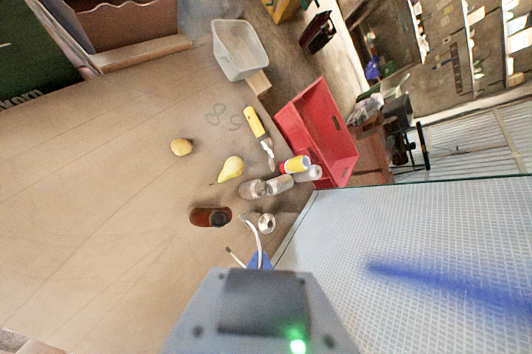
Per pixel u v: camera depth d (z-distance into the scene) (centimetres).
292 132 67.3
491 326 16.5
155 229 34.7
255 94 55.5
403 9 196.4
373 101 206.1
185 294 37.3
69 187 27.1
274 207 55.9
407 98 211.9
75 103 28.1
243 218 25.5
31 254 23.9
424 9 207.0
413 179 207.4
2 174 22.5
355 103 240.4
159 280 34.4
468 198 28.2
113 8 26.2
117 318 29.7
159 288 34.3
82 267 27.4
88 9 33.1
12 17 17.2
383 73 273.3
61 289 25.6
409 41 213.9
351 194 51.7
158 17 33.4
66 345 25.2
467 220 26.1
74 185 27.5
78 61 36.1
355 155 91.4
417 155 235.1
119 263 30.6
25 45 20.2
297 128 64.9
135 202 32.8
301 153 74.6
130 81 33.4
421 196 35.2
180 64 39.8
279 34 145.2
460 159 182.5
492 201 25.4
